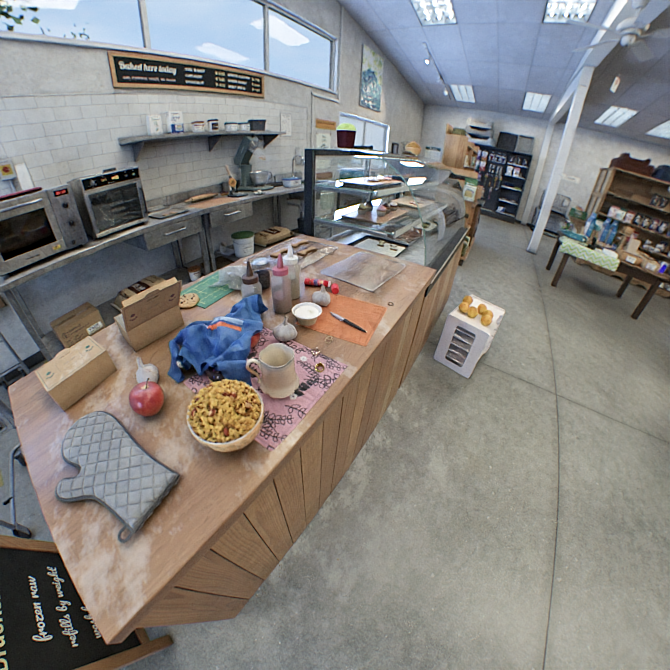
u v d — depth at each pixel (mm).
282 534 759
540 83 3636
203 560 396
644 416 1478
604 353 2123
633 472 1149
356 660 669
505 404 1665
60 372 494
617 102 3190
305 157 1221
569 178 5540
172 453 451
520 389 1771
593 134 4647
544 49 2686
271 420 527
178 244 2631
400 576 915
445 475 1294
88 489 347
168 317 720
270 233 3237
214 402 420
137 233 1695
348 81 3713
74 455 388
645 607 642
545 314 2672
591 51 2158
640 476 1120
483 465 1322
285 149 3363
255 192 2656
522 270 3730
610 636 601
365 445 1455
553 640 637
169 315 720
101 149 1644
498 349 2142
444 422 1570
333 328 773
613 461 1229
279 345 566
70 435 418
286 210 3935
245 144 2581
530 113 5104
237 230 3327
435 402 1697
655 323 2715
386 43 3709
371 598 849
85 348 565
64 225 1308
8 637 321
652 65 2083
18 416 457
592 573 795
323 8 2588
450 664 635
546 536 968
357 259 1116
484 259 3932
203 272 2626
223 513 376
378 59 4004
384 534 1068
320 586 889
